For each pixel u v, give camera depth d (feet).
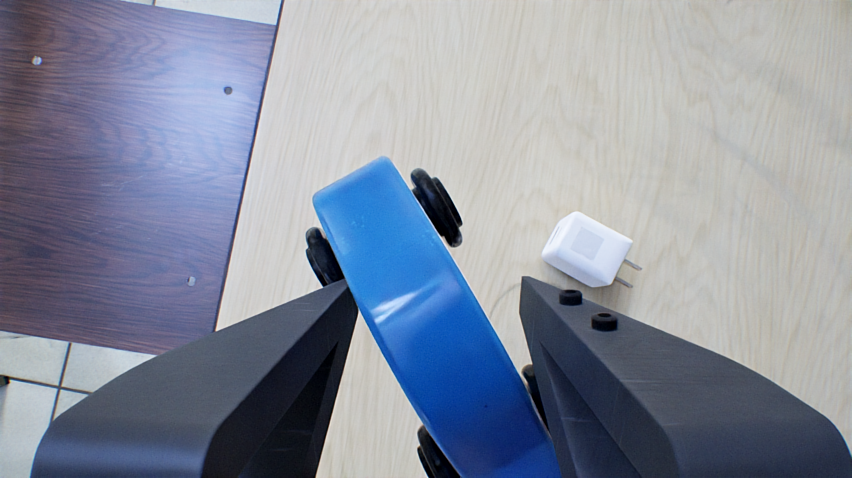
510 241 1.412
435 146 1.427
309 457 0.372
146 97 2.383
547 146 1.437
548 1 1.471
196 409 0.254
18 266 2.304
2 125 2.355
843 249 1.438
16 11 2.395
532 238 1.415
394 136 1.426
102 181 2.348
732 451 0.229
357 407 1.365
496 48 1.455
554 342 0.387
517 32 1.460
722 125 1.456
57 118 2.365
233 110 2.391
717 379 0.277
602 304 1.406
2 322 2.279
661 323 1.407
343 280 0.459
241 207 1.398
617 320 0.347
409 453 1.359
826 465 0.227
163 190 2.353
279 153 1.413
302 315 0.376
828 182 1.452
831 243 1.439
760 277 1.425
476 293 1.398
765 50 1.478
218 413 0.251
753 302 1.419
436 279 0.406
